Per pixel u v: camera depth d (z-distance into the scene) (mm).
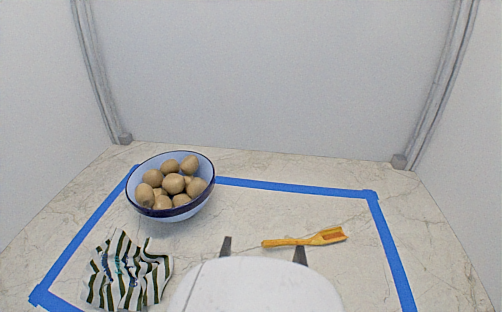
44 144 416
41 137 405
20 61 316
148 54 516
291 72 496
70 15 417
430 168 479
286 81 512
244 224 418
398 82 456
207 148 662
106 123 633
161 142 693
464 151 358
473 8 281
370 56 437
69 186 491
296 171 564
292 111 557
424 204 441
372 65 448
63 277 282
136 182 426
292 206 459
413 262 319
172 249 362
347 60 454
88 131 568
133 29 477
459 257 307
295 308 54
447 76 383
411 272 303
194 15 445
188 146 672
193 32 470
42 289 252
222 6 426
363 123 540
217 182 526
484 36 277
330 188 505
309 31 432
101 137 628
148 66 537
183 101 589
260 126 600
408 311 247
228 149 657
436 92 420
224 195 488
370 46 423
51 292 253
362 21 395
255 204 465
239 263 72
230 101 568
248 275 65
